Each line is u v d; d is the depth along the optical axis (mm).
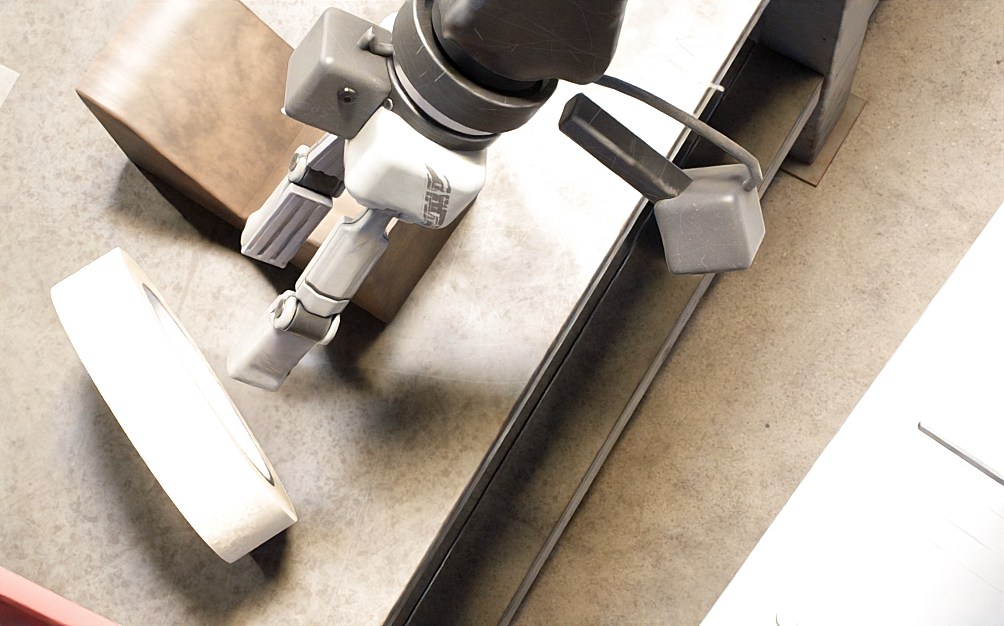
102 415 723
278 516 642
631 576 1550
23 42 763
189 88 687
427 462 709
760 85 1428
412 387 716
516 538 1361
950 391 804
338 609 698
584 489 1400
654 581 1547
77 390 726
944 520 1527
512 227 728
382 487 708
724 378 1583
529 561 1357
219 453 615
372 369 719
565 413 1380
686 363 1588
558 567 1556
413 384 716
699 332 1594
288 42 754
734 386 1580
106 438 721
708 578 1544
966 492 1531
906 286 1589
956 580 1516
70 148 750
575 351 1391
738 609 1523
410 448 710
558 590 1552
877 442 1547
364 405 716
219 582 704
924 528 1527
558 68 511
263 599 701
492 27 496
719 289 1601
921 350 1562
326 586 701
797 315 1591
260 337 591
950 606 1511
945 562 1520
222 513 626
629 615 1542
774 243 1607
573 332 1394
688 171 558
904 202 1607
